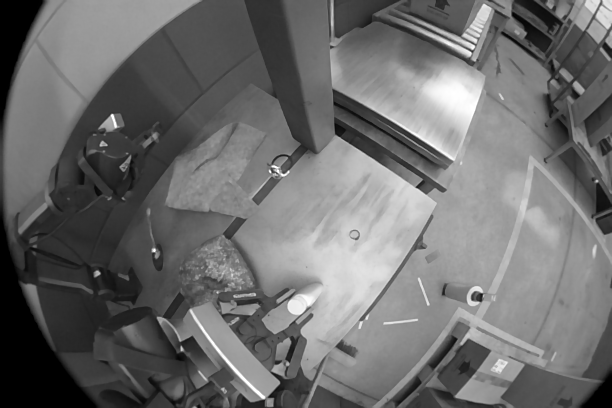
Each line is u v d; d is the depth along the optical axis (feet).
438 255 3.602
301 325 0.692
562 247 3.268
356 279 1.163
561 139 4.746
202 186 1.335
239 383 0.267
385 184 1.411
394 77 1.849
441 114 1.665
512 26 6.651
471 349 2.136
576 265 2.916
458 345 2.468
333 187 1.409
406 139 1.691
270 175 1.452
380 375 2.611
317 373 1.931
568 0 2.721
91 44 0.400
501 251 3.505
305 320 0.722
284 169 1.475
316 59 0.832
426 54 2.035
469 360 1.943
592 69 4.350
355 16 2.523
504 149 4.552
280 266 1.197
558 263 3.107
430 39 2.317
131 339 0.191
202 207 1.260
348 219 1.319
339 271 1.185
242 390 0.260
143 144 0.835
